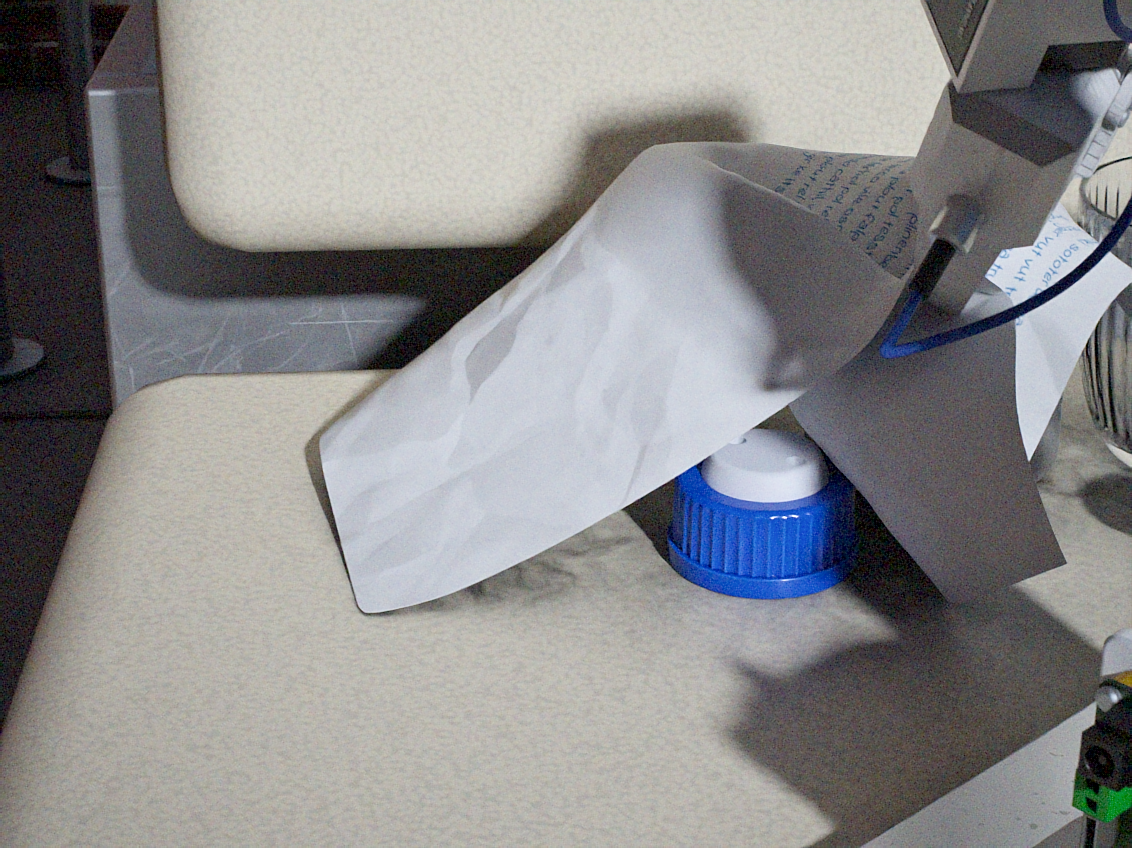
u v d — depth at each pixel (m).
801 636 0.607
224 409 0.740
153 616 0.618
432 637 0.608
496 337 0.676
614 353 0.645
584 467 0.631
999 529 0.588
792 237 0.642
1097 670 0.590
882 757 0.554
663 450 0.623
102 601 0.628
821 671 0.591
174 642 0.606
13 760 0.562
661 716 0.572
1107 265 0.625
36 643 0.625
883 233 0.660
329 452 0.685
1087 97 0.549
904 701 0.578
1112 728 0.410
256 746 0.560
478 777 0.548
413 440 0.668
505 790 0.543
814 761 0.553
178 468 0.701
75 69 3.223
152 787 0.544
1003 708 0.574
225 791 0.542
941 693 0.581
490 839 0.525
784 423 0.728
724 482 0.627
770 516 0.617
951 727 0.566
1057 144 0.541
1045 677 0.587
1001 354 0.604
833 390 0.626
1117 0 0.525
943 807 0.514
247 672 0.592
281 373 0.775
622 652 0.600
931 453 0.601
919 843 0.501
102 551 0.658
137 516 0.672
